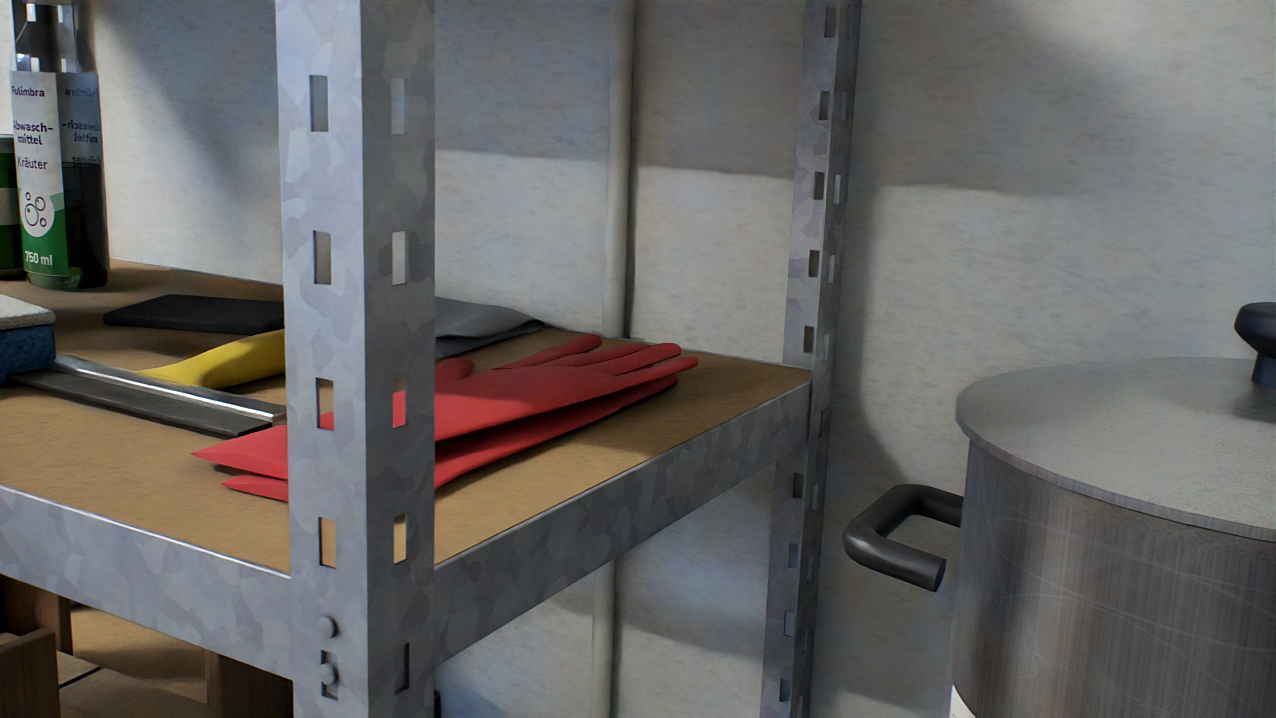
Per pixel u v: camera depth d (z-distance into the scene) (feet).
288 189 1.336
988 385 1.750
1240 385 1.552
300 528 1.418
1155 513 1.299
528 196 2.977
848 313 2.612
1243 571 1.276
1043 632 1.454
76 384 2.180
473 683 3.340
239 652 1.518
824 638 2.773
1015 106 2.368
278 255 3.438
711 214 2.735
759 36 2.607
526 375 2.235
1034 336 2.424
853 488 2.675
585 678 3.141
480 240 3.073
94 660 3.708
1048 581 1.441
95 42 3.669
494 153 3.006
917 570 1.696
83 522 1.634
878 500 1.889
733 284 2.737
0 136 3.307
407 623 1.453
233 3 3.360
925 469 2.584
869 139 2.524
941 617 2.623
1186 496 1.301
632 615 3.032
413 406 1.406
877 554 1.723
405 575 1.437
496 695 3.305
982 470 1.578
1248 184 2.191
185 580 1.548
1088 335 2.372
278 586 1.462
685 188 2.757
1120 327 2.340
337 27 1.263
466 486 1.798
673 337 2.839
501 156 2.997
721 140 2.693
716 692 2.945
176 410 2.048
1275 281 2.195
